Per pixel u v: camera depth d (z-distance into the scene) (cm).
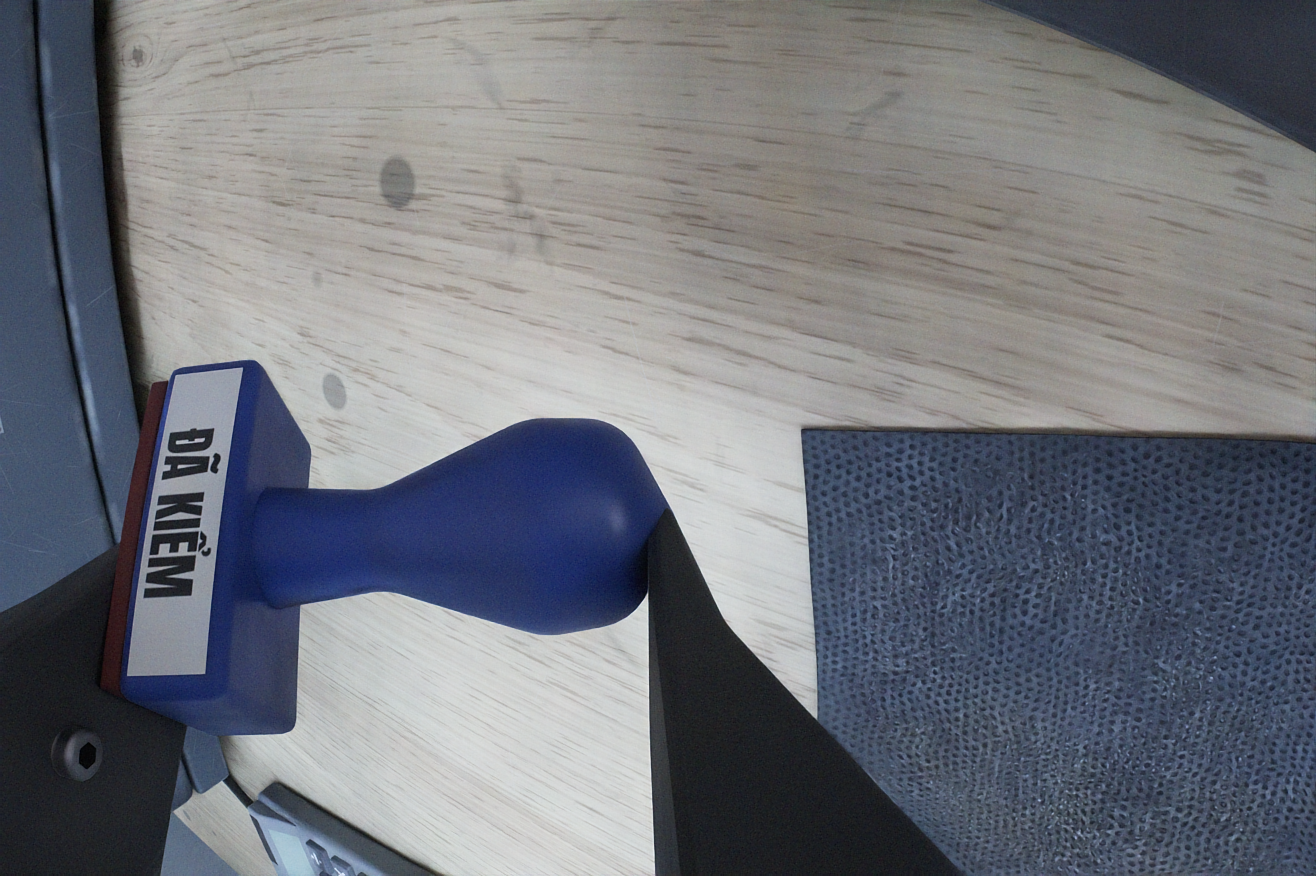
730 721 6.0
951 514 15.6
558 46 16.7
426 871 33.7
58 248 26.5
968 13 12.3
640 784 23.7
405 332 22.2
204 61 23.3
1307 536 11.9
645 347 18.3
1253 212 11.0
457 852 31.6
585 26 16.2
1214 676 13.6
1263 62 7.7
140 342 31.5
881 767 18.2
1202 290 11.9
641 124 16.4
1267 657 12.9
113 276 28.8
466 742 27.9
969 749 16.7
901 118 13.7
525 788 27.0
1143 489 13.4
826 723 18.8
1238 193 11.0
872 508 16.5
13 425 26.4
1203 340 12.1
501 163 18.6
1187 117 11.1
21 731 6.6
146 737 8.7
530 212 18.6
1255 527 12.4
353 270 22.5
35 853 6.6
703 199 16.3
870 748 18.3
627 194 17.1
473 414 21.9
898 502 16.2
